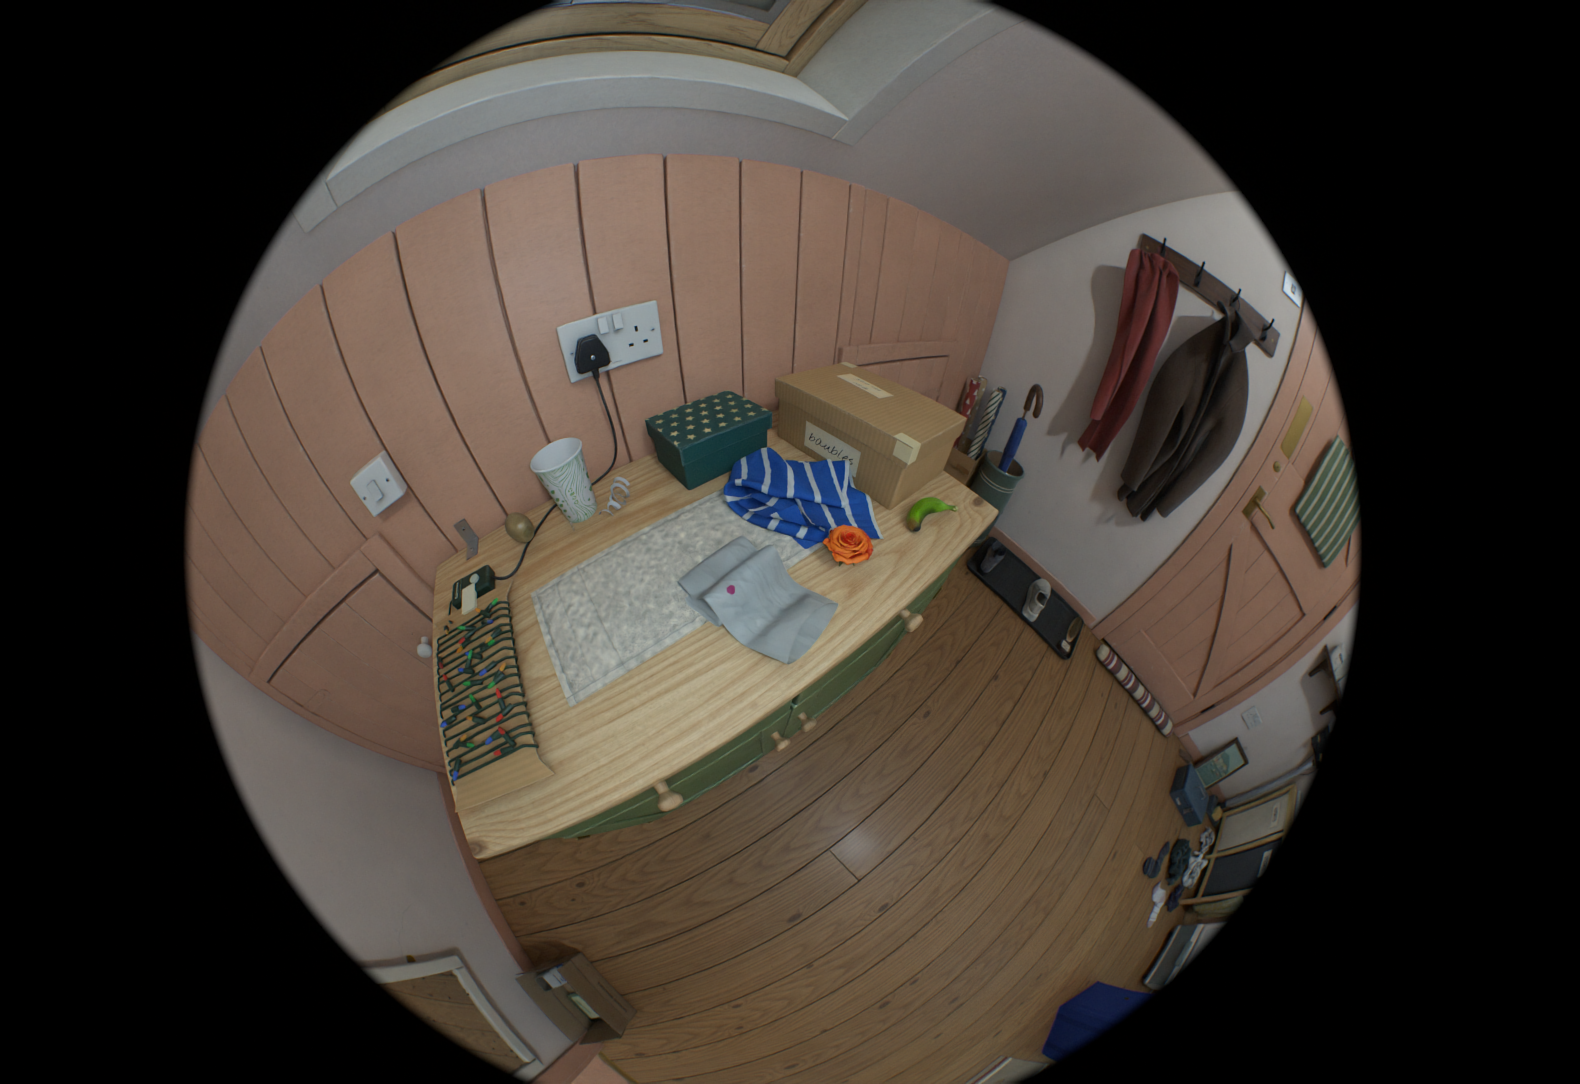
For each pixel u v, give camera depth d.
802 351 0.603
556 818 0.195
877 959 0.407
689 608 0.350
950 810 0.728
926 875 0.593
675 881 0.598
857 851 0.674
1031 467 1.152
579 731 0.256
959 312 0.794
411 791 0.420
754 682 0.303
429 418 0.264
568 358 0.354
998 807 0.703
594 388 0.417
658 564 0.388
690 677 0.304
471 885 0.358
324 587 0.191
